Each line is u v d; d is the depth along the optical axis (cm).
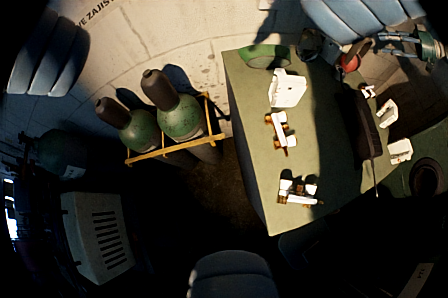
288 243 83.7
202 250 108.0
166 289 93.9
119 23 18.1
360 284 22.8
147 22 22.8
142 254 53.6
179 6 21.8
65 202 28.5
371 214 51.3
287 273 96.6
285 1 23.5
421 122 32.7
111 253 37.9
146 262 52.3
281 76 25.2
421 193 16.5
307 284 89.5
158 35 28.8
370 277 21.5
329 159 30.0
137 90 47.8
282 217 27.5
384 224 38.6
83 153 40.8
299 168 30.0
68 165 31.4
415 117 38.8
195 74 51.2
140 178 92.0
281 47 32.3
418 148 19.6
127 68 35.2
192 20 27.8
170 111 45.2
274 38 39.3
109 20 15.1
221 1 23.3
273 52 31.7
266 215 27.9
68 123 39.0
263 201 28.7
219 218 115.5
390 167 27.4
